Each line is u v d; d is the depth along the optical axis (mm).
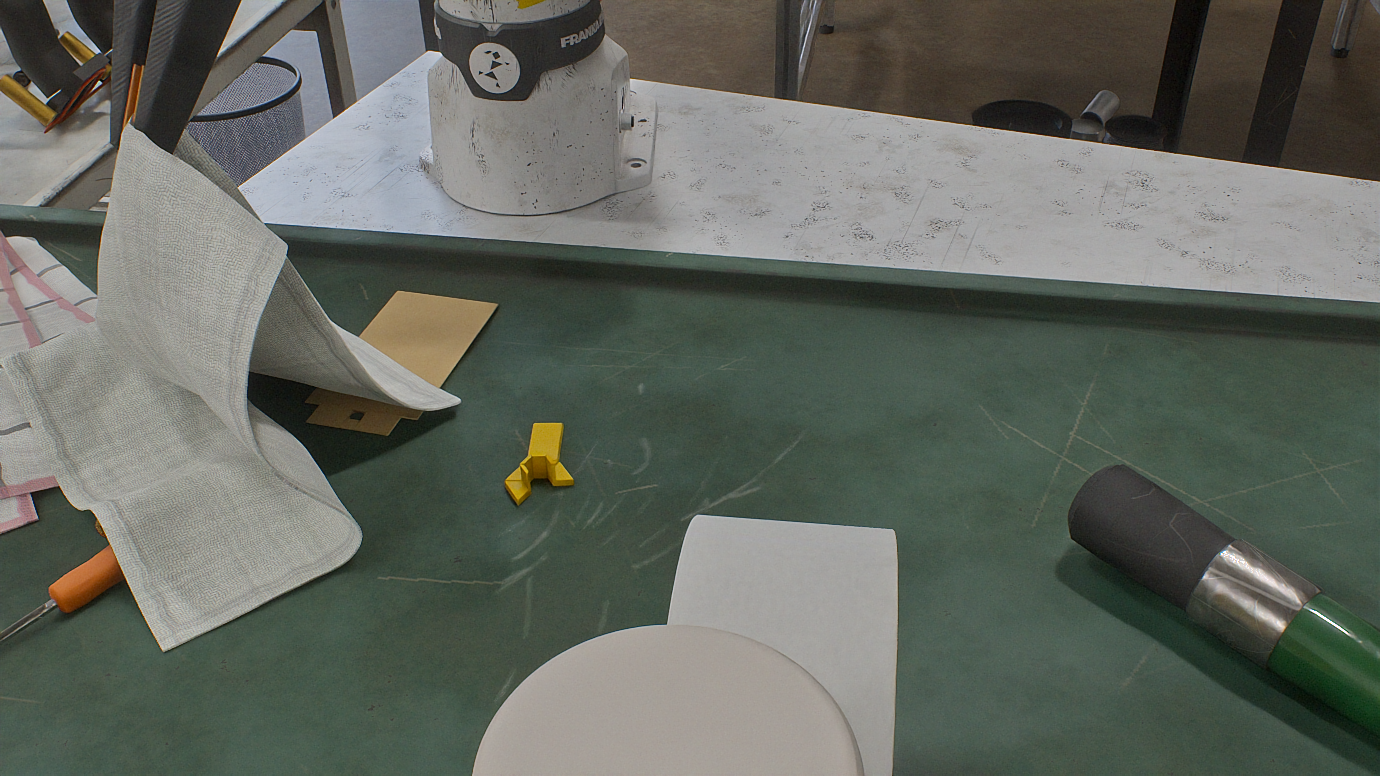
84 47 1328
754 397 532
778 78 2237
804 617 284
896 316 579
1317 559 451
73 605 437
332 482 493
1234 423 513
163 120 431
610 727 176
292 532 467
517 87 914
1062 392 531
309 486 442
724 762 171
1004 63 2966
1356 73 2888
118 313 457
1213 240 916
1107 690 406
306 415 527
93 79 1306
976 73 2923
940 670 413
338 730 398
